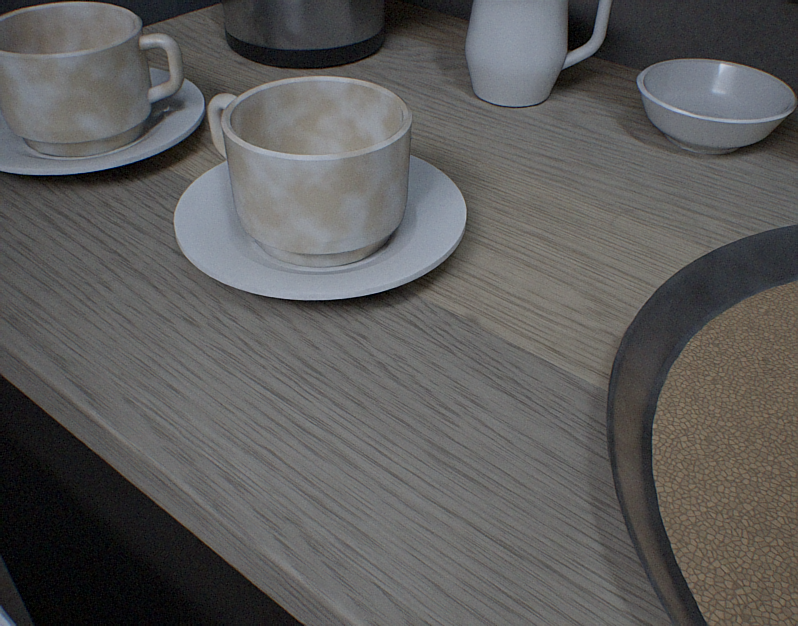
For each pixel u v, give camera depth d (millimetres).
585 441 317
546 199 459
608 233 433
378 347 358
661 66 532
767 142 519
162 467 304
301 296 355
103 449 335
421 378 343
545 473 304
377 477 301
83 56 433
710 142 485
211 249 385
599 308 383
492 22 517
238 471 302
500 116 542
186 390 335
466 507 291
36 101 442
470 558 275
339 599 262
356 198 363
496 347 360
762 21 555
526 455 311
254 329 366
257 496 293
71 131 455
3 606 1191
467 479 301
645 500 288
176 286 390
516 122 535
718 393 334
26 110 447
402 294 388
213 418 323
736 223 443
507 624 256
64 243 417
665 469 302
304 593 270
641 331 342
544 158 497
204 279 395
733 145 486
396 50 630
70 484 474
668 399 331
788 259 399
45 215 437
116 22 493
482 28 525
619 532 284
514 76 530
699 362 348
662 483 297
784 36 551
